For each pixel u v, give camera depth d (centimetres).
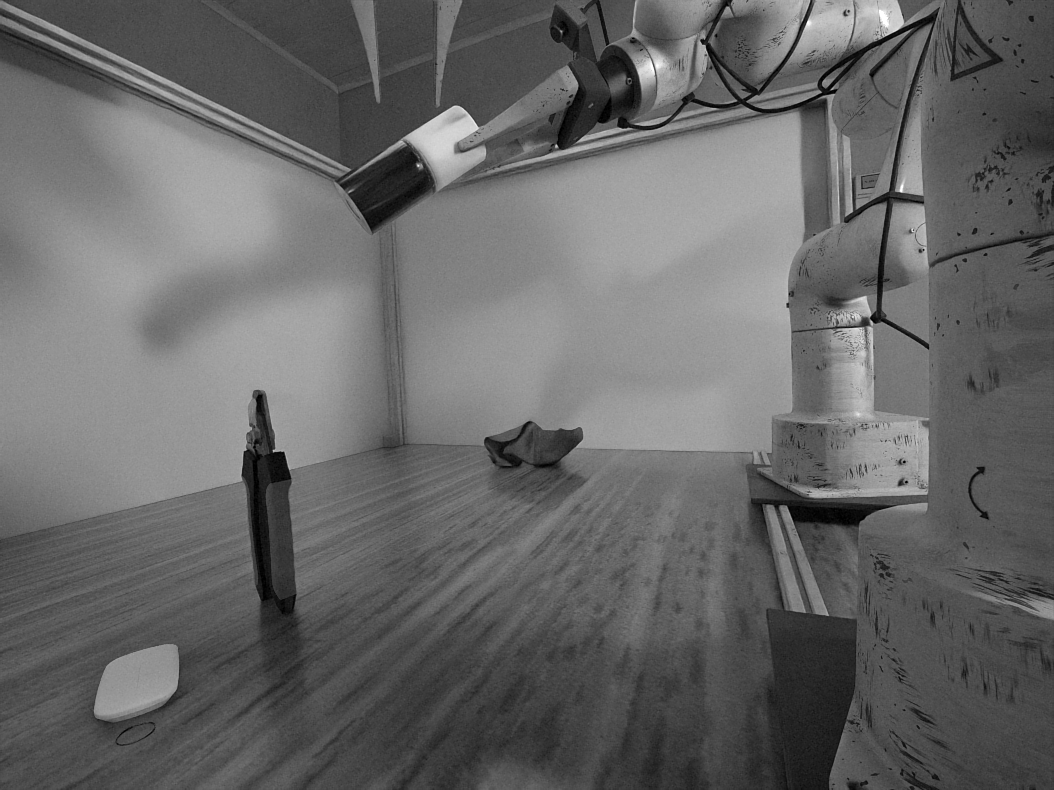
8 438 52.6
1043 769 10.9
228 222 78.2
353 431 104.1
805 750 16.3
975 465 13.9
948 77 13.9
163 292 68.7
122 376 63.7
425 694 24.2
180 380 70.8
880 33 46.9
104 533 53.1
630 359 93.2
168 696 23.5
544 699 23.5
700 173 85.6
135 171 65.2
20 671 26.6
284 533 33.1
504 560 41.6
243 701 24.0
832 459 47.2
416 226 111.7
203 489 73.6
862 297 49.5
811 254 48.2
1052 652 10.8
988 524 13.6
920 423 46.5
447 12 37.0
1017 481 12.8
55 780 18.8
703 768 18.8
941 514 15.4
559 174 96.5
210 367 75.1
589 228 94.7
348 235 103.6
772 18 44.3
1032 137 12.7
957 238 14.2
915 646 13.8
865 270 41.6
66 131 57.7
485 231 104.3
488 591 35.7
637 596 33.8
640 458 84.9
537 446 80.5
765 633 28.2
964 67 13.0
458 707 23.2
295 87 174.5
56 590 37.9
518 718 22.2
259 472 33.1
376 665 26.9
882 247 39.1
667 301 89.6
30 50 54.1
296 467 90.0
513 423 104.6
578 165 94.8
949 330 14.7
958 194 14.2
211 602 35.3
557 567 39.6
